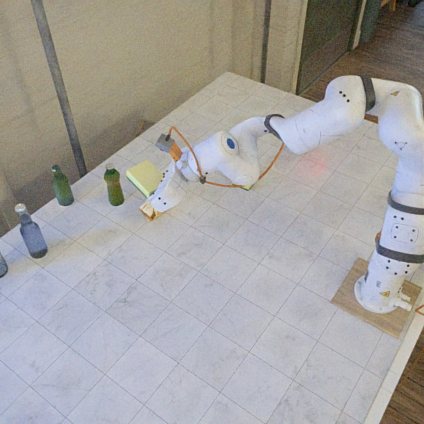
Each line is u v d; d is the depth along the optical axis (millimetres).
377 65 3901
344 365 1181
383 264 1068
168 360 1195
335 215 1544
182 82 2705
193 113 1963
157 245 1462
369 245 1453
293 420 1088
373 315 1268
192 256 1430
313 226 1511
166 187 1074
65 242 1475
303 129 966
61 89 1579
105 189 1643
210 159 1037
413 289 1325
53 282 1368
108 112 2313
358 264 1389
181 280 1368
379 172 1691
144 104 2512
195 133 1865
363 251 1437
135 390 1142
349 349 1211
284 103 2008
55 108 2035
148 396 1131
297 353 1205
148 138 1846
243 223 1523
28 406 1117
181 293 1337
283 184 1651
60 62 1954
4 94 1805
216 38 2795
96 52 2088
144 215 1537
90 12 1970
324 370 1172
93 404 1119
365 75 981
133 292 1341
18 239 1485
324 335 1240
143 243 1468
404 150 902
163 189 1077
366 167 1711
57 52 1920
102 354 1209
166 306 1307
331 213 1551
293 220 1530
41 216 1555
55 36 1880
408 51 4063
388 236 1007
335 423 1083
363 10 3935
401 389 1993
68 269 1401
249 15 2982
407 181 984
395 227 981
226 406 1112
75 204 1593
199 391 1138
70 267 1406
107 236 1490
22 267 1408
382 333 1242
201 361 1192
